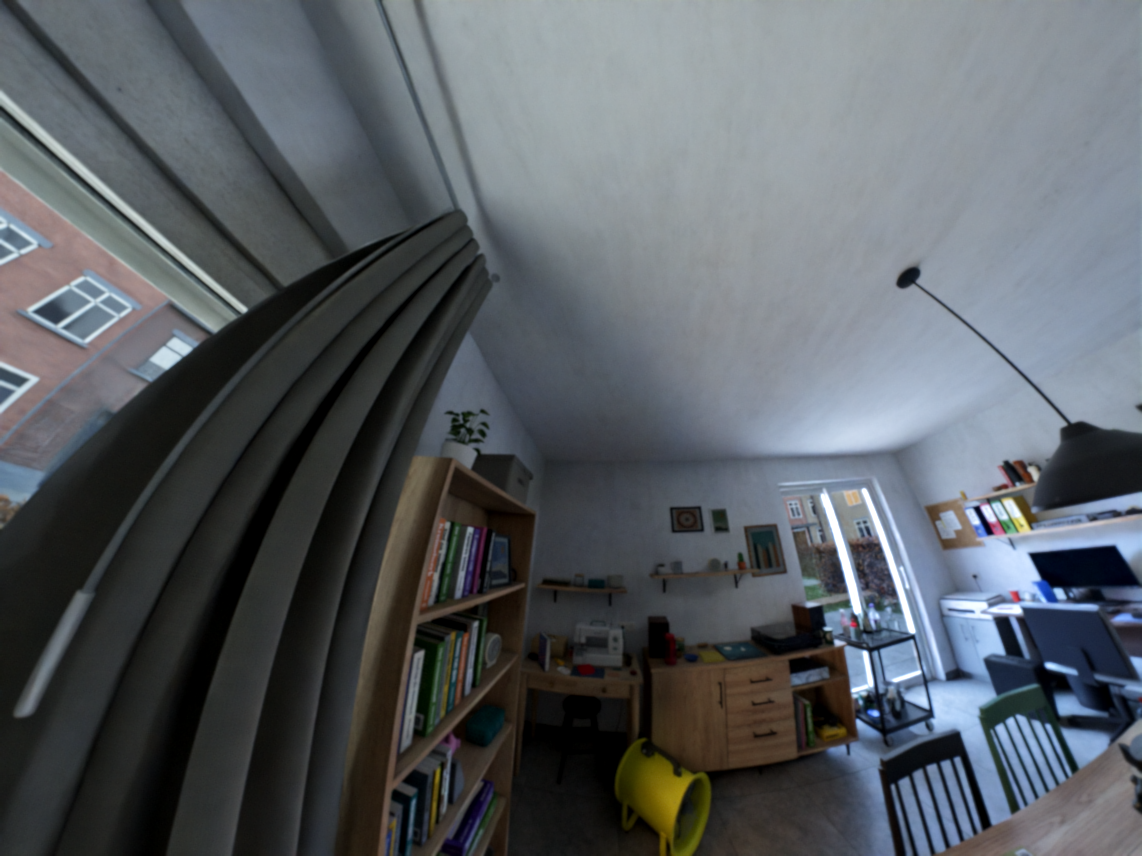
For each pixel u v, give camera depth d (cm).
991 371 82.0
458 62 29.3
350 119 33.0
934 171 30.5
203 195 16.9
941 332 72.5
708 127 40.0
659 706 107.9
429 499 49.1
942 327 70.2
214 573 11.8
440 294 46.4
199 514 12.2
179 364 11.9
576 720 133.6
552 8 22.5
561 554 206.8
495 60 29.9
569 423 185.2
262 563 14.8
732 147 42.8
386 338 33.6
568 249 74.0
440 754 38.4
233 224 22.5
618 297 90.6
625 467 247.0
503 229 67.3
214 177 17.4
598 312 97.6
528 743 116.3
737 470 231.9
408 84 27.9
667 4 21.1
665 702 108.8
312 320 23.2
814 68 24.4
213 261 21.3
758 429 179.0
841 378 115.6
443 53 27.4
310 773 14.8
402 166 47.1
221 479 14.3
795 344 100.1
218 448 13.9
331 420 24.5
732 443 204.3
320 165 31.1
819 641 111.9
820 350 100.4
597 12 23.1
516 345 116.0
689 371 126.5
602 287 87.0
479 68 30.9
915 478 184.3
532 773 91.8
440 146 44.4
